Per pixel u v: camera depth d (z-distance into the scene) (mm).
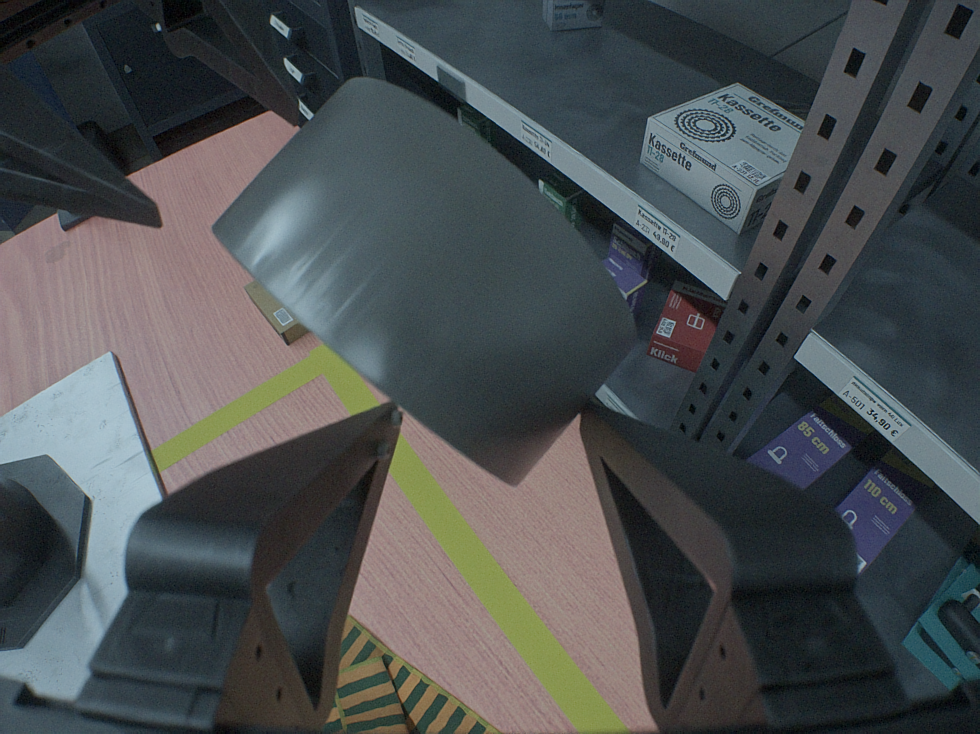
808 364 489
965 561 681
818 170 389
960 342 461
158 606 68
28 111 114
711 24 953
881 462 723
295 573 106
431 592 465
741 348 566
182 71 1846
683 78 728
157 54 1751
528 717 407
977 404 423
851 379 454
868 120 358
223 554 69
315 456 99
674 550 111
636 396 859
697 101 586
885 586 675
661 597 103
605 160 619
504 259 102
